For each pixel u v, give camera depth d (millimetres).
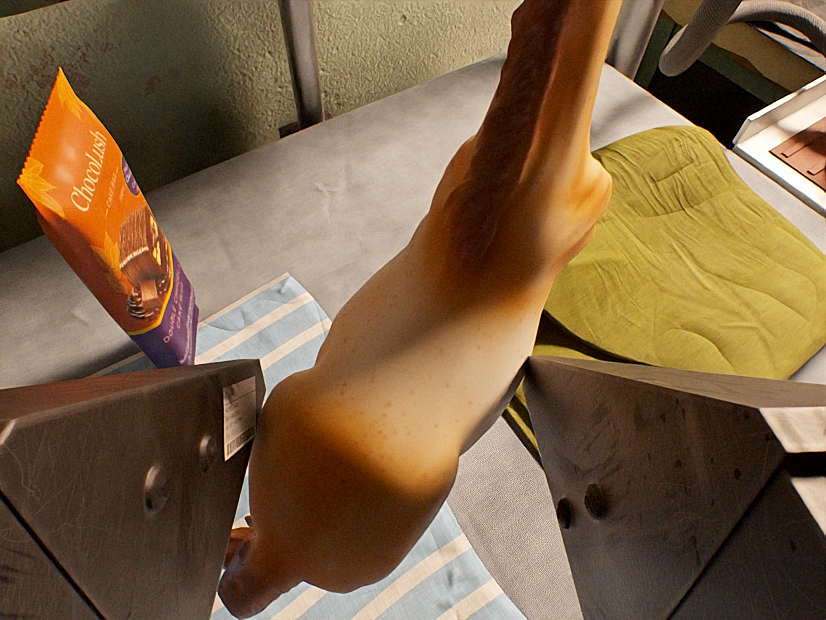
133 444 70
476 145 115
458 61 673
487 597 316
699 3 721
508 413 378
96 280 267
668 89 1047
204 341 400
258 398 135
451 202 119
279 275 437
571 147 114
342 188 491
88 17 411
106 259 258
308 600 313
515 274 123
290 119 590
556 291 390
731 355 381
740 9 522
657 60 826
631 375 84
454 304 123
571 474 105
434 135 534
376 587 317
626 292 412
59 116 242
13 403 58
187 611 86
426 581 320
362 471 118
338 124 538
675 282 422
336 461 118
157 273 315
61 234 236
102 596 61
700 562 60
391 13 568
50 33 403
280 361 394
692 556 62
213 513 100
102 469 62
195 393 92
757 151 541
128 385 76
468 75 589
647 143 458
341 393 121
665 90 1043
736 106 1314
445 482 123
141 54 453
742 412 53
